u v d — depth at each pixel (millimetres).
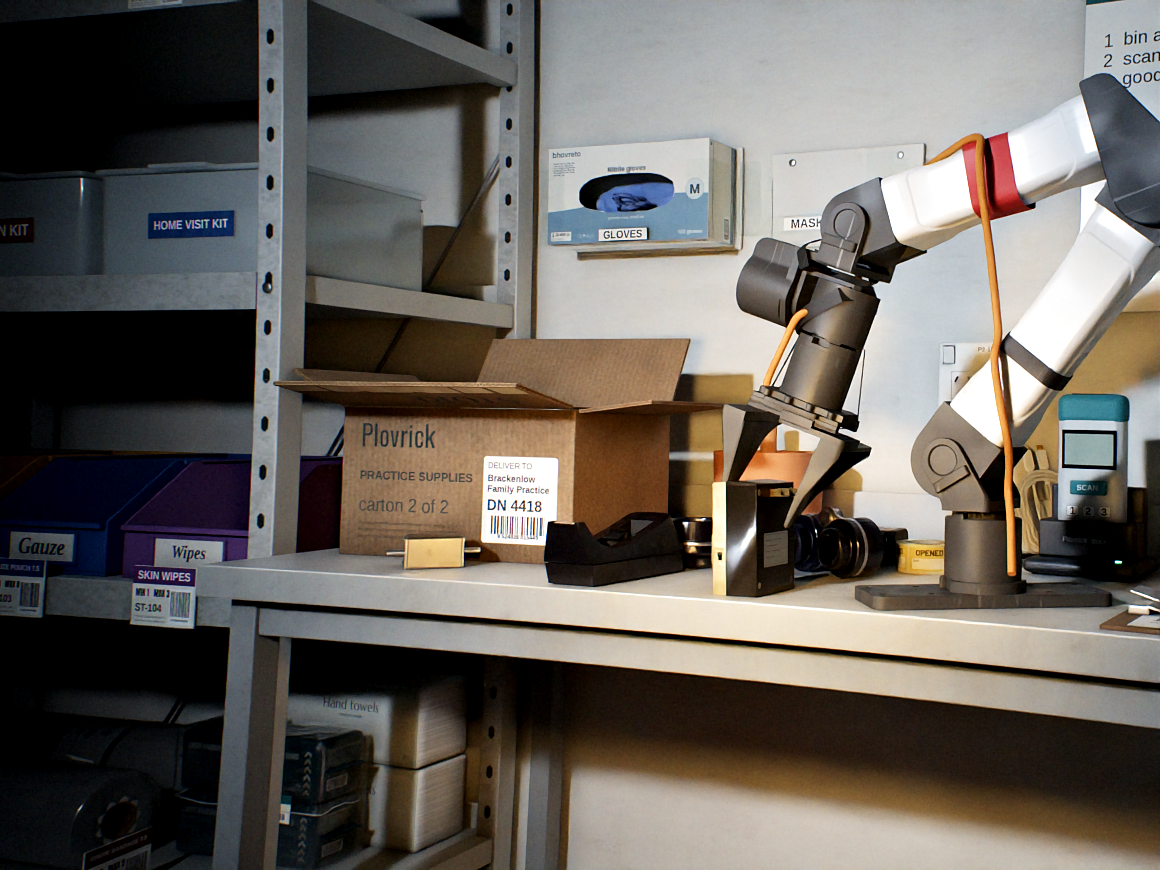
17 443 2000
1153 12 1372
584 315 1670
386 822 1601
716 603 984
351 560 1233
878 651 929
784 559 1041
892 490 1488
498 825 1641
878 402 1499
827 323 1039
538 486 1213
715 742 1571
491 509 1230
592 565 1045
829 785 1508
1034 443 1421
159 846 1637
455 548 1175
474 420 1241
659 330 1623
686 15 1621
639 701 1616
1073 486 1206
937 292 1473
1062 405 1218
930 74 1486
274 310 1319
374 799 1609
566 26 1693
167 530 1385
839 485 1515
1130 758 1370
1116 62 1385
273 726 1220
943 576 1006
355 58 1634
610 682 1635
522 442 1221
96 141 2025
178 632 1929
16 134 2090
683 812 1585
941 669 935
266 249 1325
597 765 1638
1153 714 873
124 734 1786
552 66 1701
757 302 1074
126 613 1381
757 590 1000
